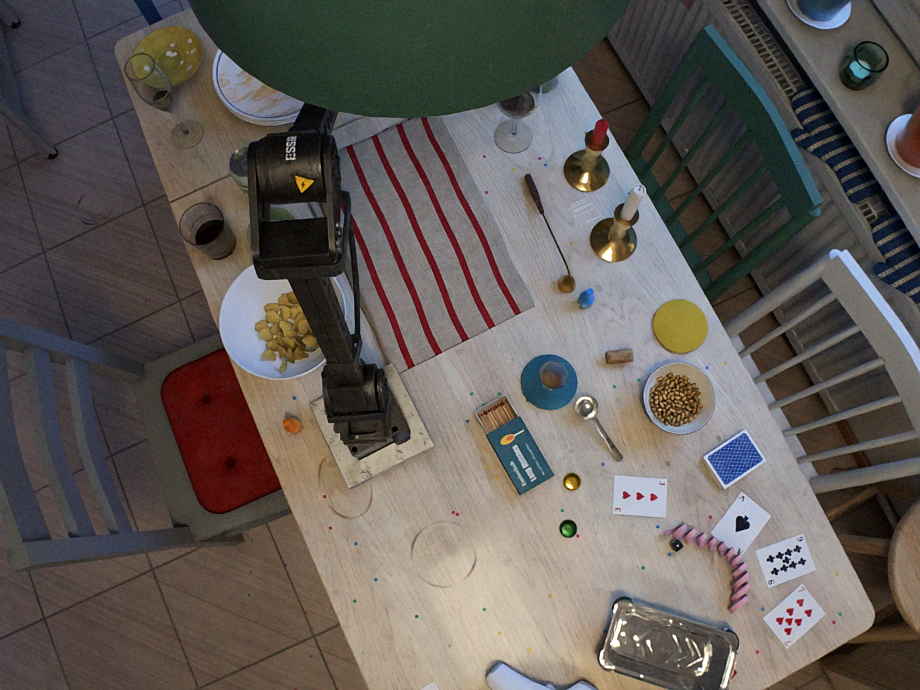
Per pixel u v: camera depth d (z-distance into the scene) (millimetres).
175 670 1793
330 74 406
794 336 1763
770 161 1196
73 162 2118
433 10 368
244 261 1251
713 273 2009
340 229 703
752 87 1161
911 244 1301
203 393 1473
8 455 1012
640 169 1589
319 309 772
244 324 1187
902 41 1234
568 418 1182
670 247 1246
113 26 2227
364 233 1255
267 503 1438
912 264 1289
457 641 1107
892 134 1181
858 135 1197
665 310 1215
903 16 1188
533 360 1199
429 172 1280
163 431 1473
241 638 1810
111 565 1853
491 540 1141
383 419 1033
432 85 408
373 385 992
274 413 1191
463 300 1226
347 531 1147
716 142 1726
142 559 1856
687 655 1096
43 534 1004
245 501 1416
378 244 1251
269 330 1203
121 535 1180
